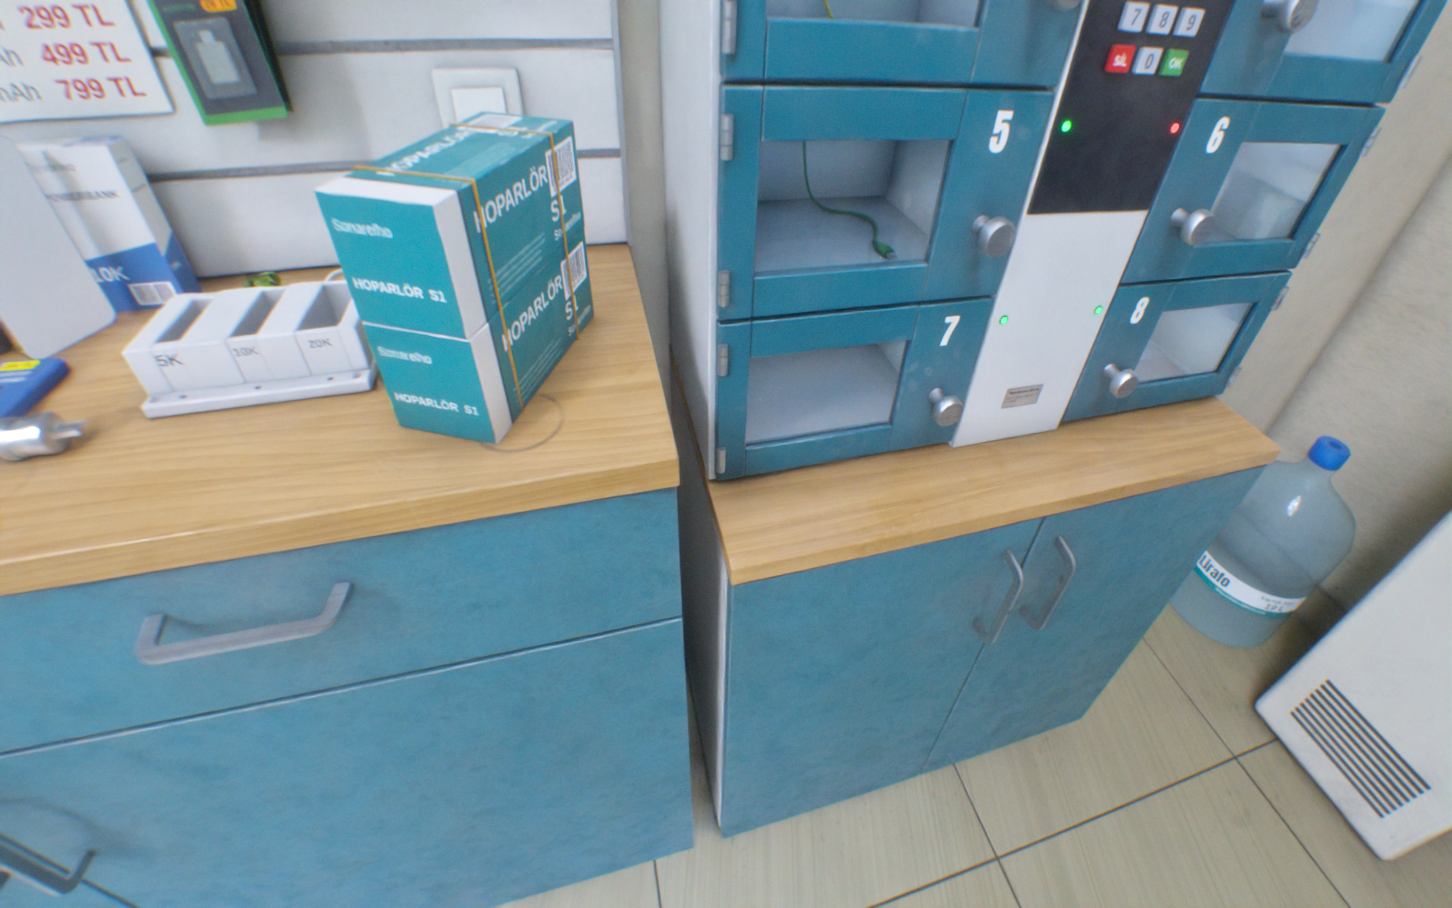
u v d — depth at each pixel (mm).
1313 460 1186
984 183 502
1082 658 954
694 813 1065
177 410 442
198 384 449
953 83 459
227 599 411
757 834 1046
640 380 516
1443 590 912
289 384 464
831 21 397
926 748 984
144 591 387
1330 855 1054
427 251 357
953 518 614
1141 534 758
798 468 655
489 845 747
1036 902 988
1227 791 1137
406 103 568
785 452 620
